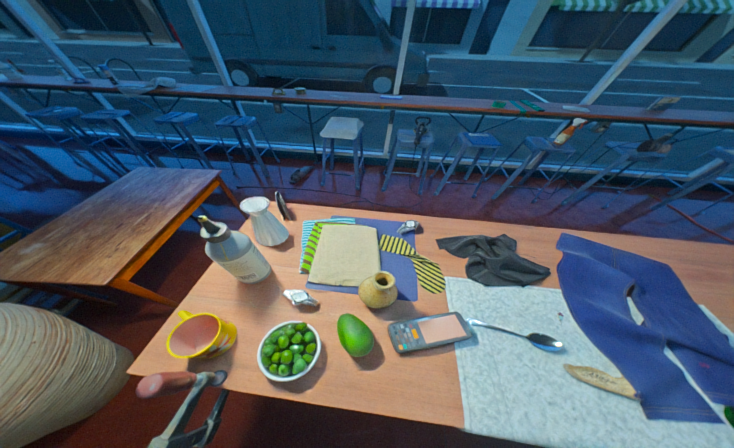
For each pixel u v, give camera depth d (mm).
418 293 582
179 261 1733
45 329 807
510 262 605
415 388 431
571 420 397
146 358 459
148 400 1105
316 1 4224
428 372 451
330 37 4664
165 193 1352
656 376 434
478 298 571
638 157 1873
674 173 2706
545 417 400
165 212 1222
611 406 414
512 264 607
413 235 737
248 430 1032
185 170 1558
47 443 988
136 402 1098
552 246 715
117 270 940
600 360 470
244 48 5033
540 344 489
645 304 560
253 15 4518
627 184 2707
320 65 5117
